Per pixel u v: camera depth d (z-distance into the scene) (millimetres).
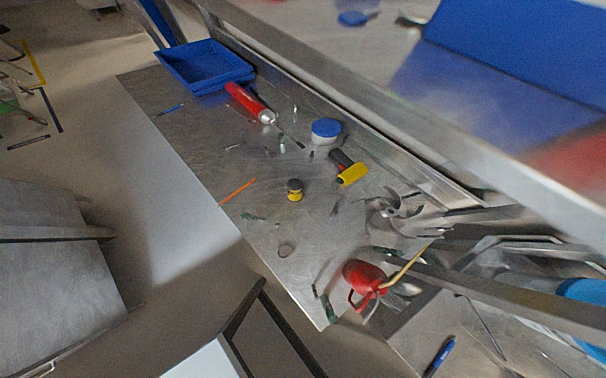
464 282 236
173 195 1425
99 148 1627
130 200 1398
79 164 1543
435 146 118
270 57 737
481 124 103
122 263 1189
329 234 464
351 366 974
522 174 93
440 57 136
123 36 2561
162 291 1120
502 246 442
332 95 620
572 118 107
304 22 159
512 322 384
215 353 450
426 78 123
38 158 1564
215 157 571
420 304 405
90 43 2456
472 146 101
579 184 85
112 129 1736
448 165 476
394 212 462
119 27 2681
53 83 2043
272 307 920
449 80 122
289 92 689
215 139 606
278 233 463
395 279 290
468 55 134
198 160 565
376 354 999
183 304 1090
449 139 108
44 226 934
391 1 185
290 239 457
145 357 975
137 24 2693
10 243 783
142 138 1691
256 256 1225
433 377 342
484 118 106
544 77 115
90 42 2468
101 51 2369
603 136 101
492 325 381
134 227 1301
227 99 702
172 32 1954
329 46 140
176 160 1582
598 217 82
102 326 822
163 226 1309
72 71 2155
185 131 620
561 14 96
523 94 117
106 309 884
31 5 2971
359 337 1033
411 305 418
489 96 115
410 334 371
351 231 469
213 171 547
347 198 513
